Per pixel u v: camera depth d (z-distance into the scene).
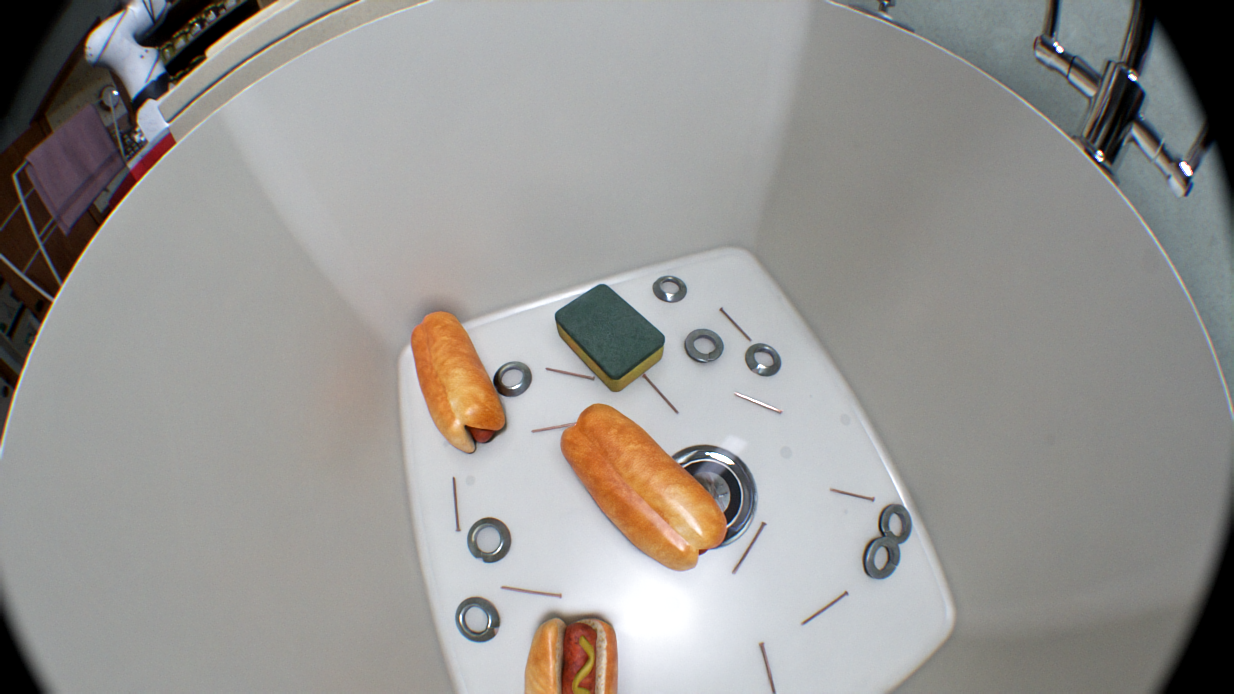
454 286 0.354
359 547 0.198
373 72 0.176
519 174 0.287
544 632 0.199
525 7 0.179
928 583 0.220
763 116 0.302
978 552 0.181
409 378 0.365
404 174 0.248
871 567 0.235
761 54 0.247
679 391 0.344
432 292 0.349
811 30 0.210
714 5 0.204
